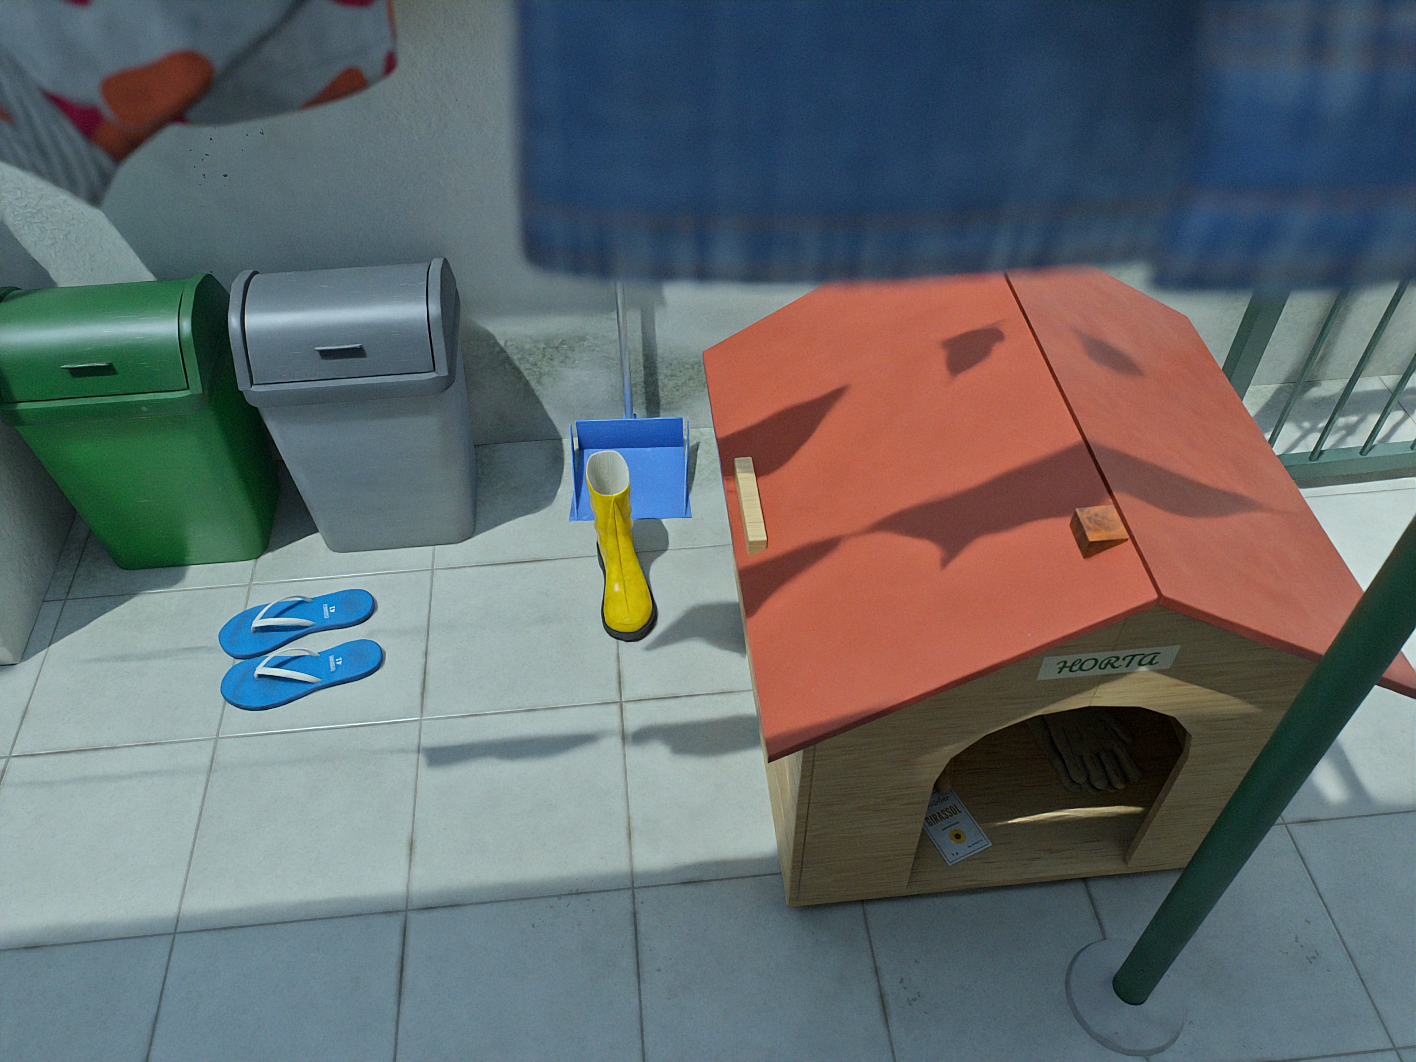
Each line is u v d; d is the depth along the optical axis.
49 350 1.884
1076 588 1.227
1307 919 1.728
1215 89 0.156
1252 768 1.209
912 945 1.710
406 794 1.896
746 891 1.772
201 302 1.943
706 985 1.674
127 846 1.839
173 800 1.895
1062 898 1.757
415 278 1.946
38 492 2.202
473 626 2.133
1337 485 2.348
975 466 1.396
